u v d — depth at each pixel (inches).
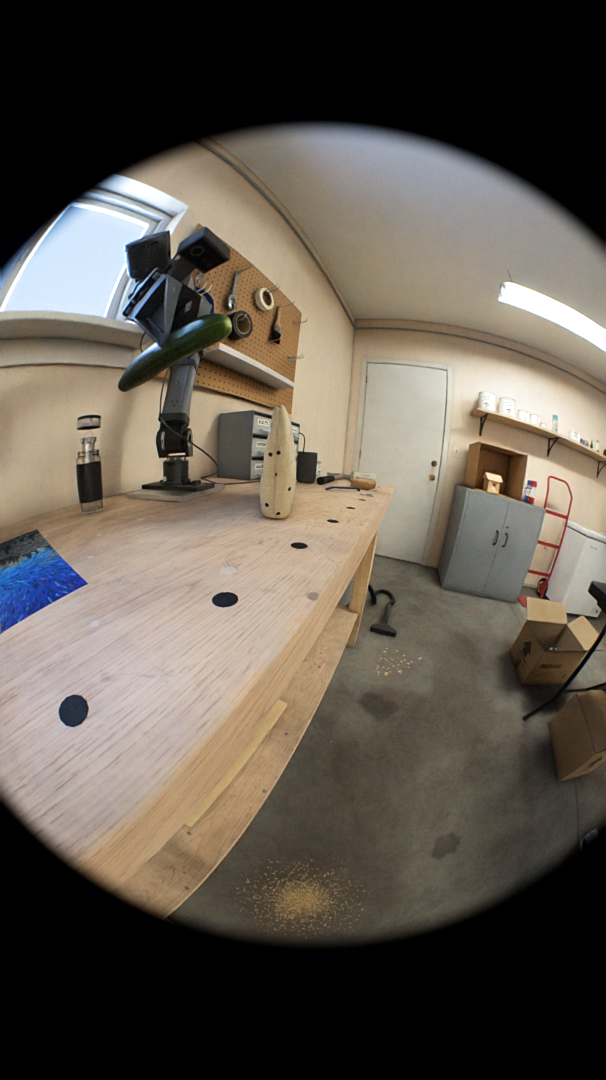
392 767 22.81
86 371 11.26
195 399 25.39
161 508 14.42
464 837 8.33
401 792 18.51
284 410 11.18
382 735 28.59
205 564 7.73
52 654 2.53
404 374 75.79
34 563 5.11
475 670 40.09
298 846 11.17
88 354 10.36
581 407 45.85
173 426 17.07
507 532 61.55
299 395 50.33
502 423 66.36
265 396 37.57
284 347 37.97
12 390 4.86
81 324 6.94
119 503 15.26
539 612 39.99
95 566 6.25
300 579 7.47
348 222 21.91
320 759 24.69
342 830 13.64
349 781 21.13
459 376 67.65
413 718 31.22
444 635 52.54
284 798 18.17
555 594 59.28
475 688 35.38
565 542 58.22
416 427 80.70
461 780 17.96
